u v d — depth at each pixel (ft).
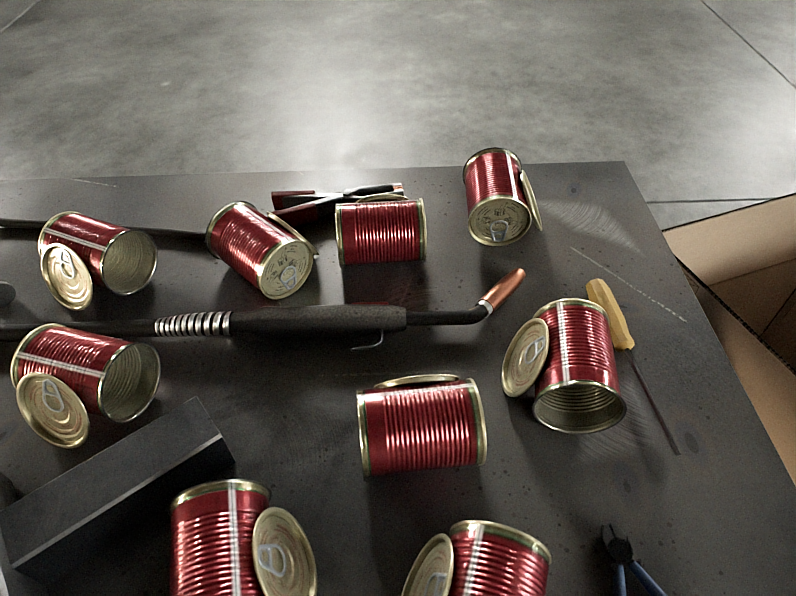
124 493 1.589
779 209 3.530
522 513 1.710
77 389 1.808
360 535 1.679
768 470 1.781
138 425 1.965
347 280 2.435
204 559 1.377
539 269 2.446
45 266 2.347
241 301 2.367
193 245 2.628
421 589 1.496
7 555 1.480
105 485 1.607
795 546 1.620
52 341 1.881
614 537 1.629
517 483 1.777
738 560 1.598
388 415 1.642
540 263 2.472
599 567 1.597
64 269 2.317
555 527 1.678
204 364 2.142
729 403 1.954
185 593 1.341
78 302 2.345
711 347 2.124
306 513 1.731
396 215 2.306
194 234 2.611
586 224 2.646
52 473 1.849
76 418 1.856
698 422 1.906
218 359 2.157
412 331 2.224
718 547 1.624
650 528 1.668
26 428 1.971
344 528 1.695
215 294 2.401
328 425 1.942
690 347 2.127
